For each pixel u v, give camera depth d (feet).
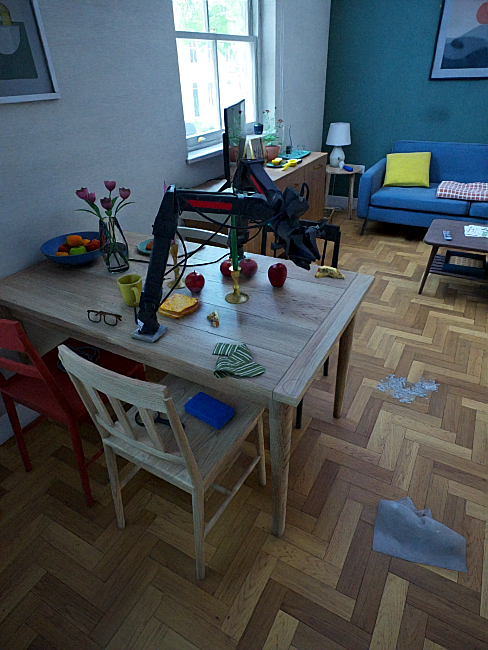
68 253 5.852
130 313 4.690
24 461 5.750
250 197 3.495
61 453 6.113
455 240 9.099
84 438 6.350
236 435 4.346
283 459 4.083
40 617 4.276
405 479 5.538
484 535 4.853
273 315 4.546
